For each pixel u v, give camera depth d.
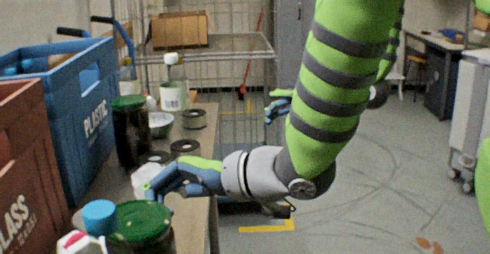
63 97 0.686
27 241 0.520
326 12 0.349
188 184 0.590
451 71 3.368
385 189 2.450
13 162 0.502
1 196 0.460
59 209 0.653
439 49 3.434
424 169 2.666
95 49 0.860
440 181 2.492
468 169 2.292
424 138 3.172
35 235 0.549
